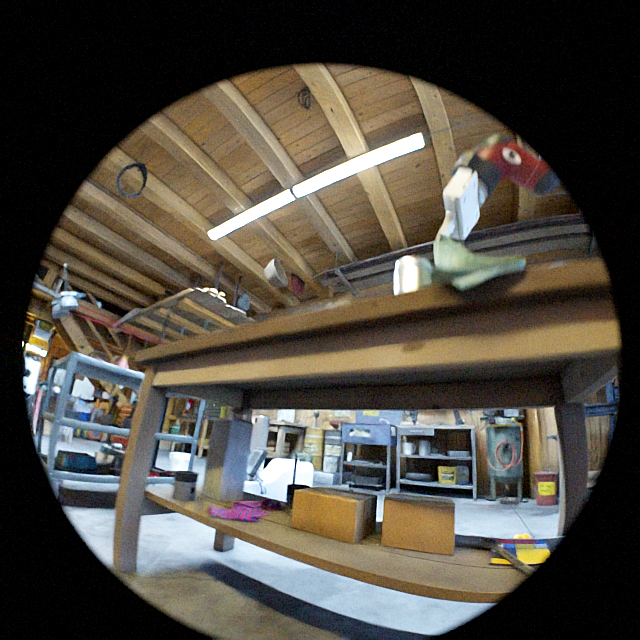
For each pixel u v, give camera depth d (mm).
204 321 4779
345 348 540
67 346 5837
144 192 3127
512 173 514
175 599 638
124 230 4120
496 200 3105
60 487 1372
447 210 542
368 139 2618
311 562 493
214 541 1106
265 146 2565
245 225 4002
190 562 916
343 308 527
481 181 510
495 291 387
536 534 1412
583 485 563
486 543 543
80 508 1159
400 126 2434
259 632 561
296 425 4509
